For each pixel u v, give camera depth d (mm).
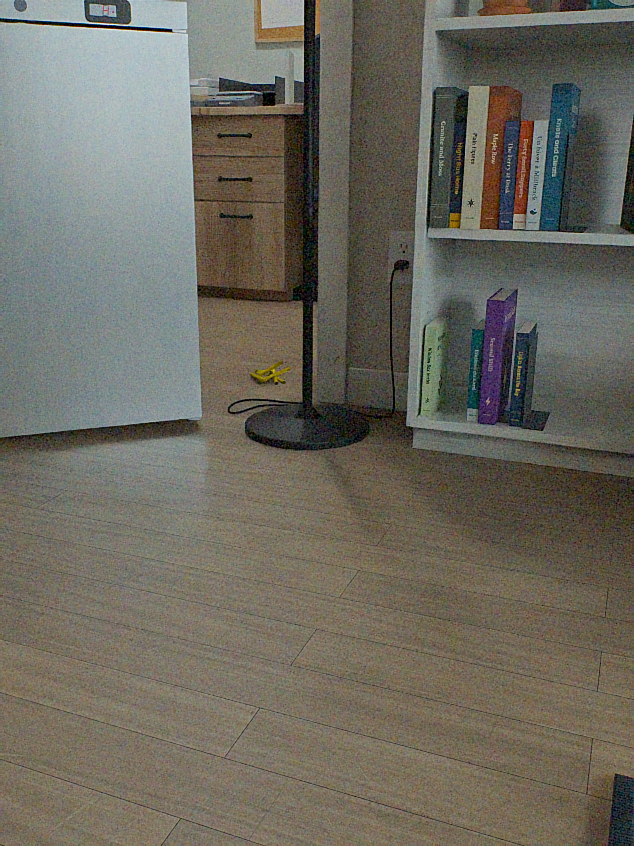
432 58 1387
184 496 1415
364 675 929
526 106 1595
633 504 1397
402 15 1665
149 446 1658
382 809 738
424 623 1034
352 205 1817
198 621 1034
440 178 1444
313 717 859
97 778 772
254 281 3310
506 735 834
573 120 1412
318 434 1674
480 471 1539
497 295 1543
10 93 1463
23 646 979
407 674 931
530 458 1578
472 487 1464
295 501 1398
